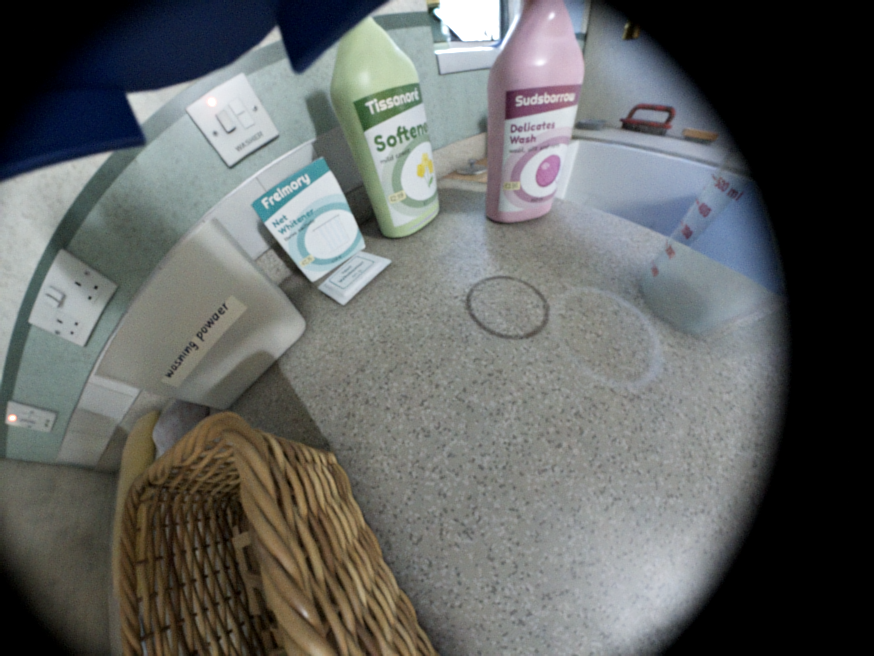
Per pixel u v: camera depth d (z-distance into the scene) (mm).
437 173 305
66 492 179
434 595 69
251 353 185
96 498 232
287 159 195
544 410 97
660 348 70
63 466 201
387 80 93
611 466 63
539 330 121
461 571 72
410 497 106
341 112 117
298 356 205
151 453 237
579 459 75
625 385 76
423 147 156
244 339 170
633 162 186
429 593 70
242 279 136
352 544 72
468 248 189
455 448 111
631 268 100
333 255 250
